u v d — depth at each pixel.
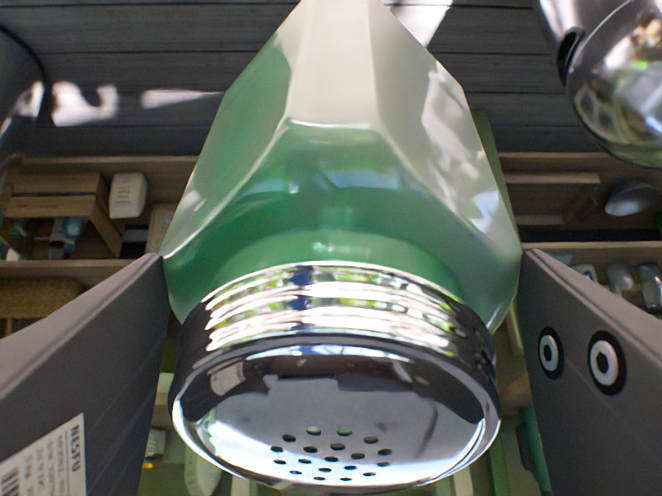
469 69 1.433
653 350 0.054
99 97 1.484
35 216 1.454
